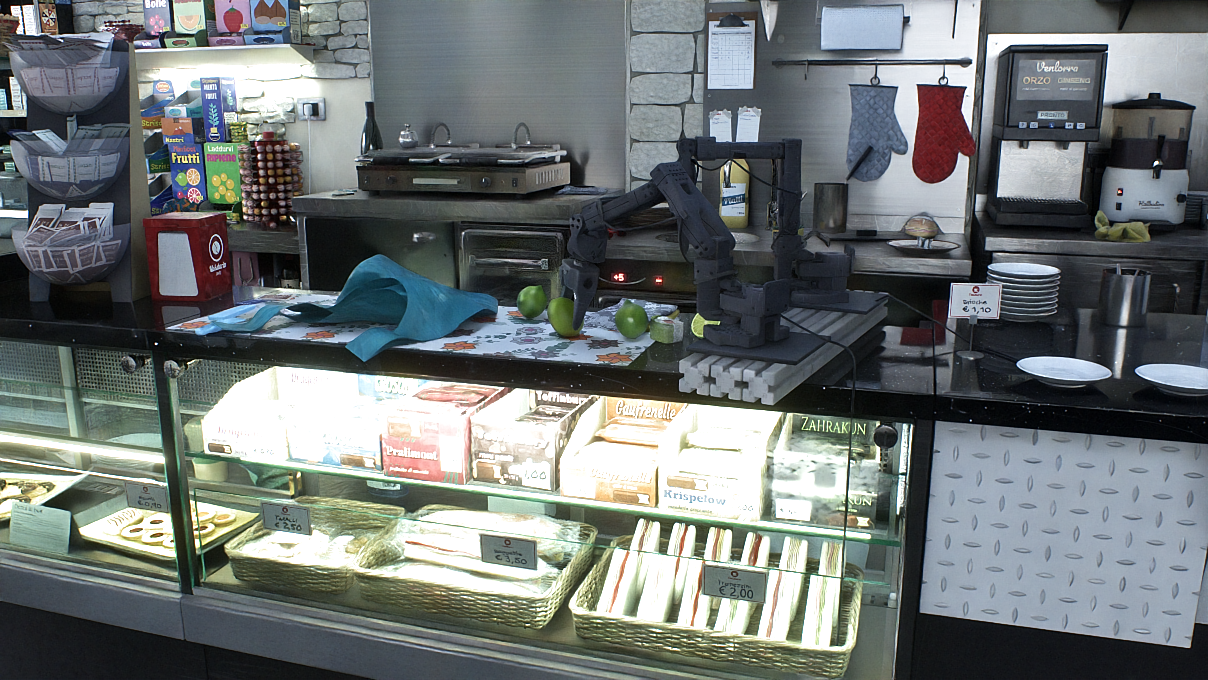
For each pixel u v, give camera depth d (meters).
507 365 1.372
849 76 3.029
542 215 2.856
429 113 3.501
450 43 3.416
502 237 2.900
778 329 1.272
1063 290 2.669
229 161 3.622
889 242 2.718
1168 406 1.149
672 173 1.304
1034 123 2.735
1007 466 1.233
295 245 3.277
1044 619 1.263
